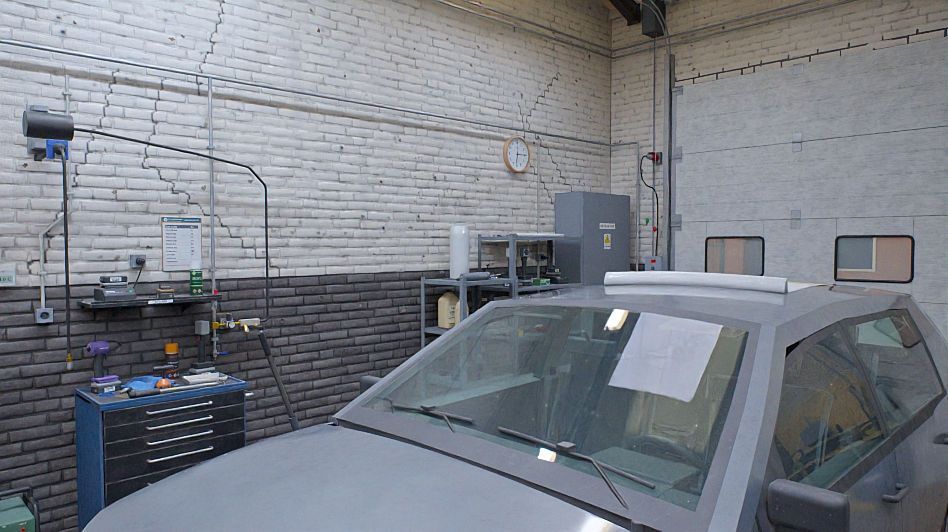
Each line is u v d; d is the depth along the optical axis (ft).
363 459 7.061
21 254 10.507
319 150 14.146
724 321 7.176
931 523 8.644
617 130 21.320
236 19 12.817
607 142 21.396
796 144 17.111
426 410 7.532
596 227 19.366
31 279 10.617
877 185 15.811
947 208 14.821
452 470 6.498
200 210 12.441
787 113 17.263
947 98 14.761
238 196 12.947
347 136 14.635
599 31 20.947
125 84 11.497
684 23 19.523
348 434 7.938
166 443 10.543
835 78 16.407
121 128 11.464
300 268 13.921
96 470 10.113
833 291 9.417
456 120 16.569
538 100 19.001
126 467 10.143
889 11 15.711
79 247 11.073
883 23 15.816
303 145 13.881
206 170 12.500
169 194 12.044
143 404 10.289
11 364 10.460
